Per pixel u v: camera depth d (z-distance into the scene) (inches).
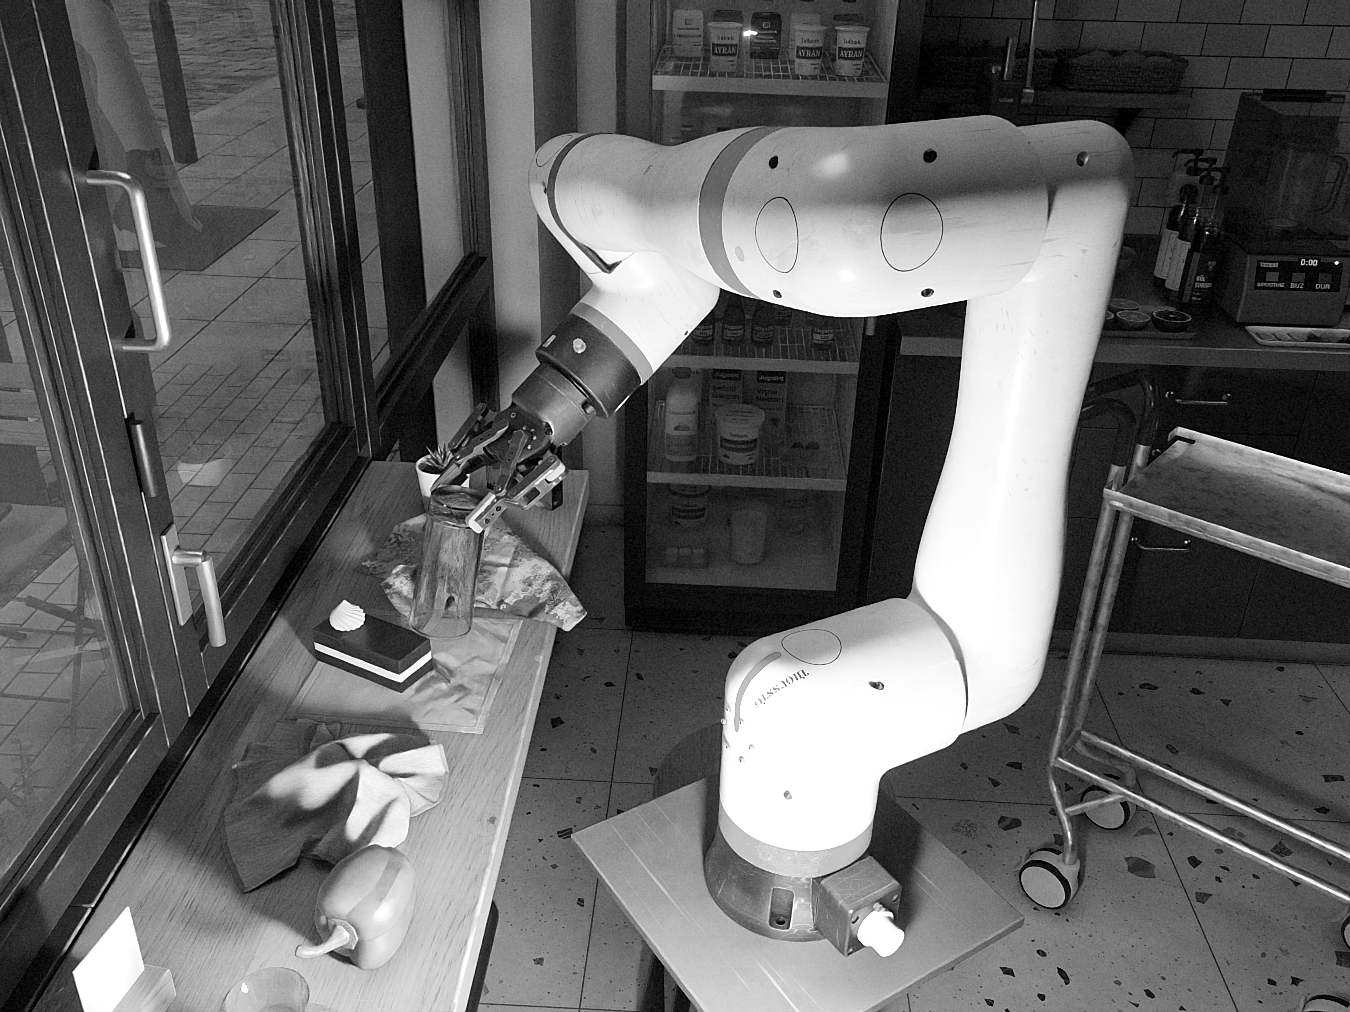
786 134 32.14
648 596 122.47
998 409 36.37
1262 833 103.49
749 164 32.11
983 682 39.72
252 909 39.77
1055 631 125.49
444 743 47.25
